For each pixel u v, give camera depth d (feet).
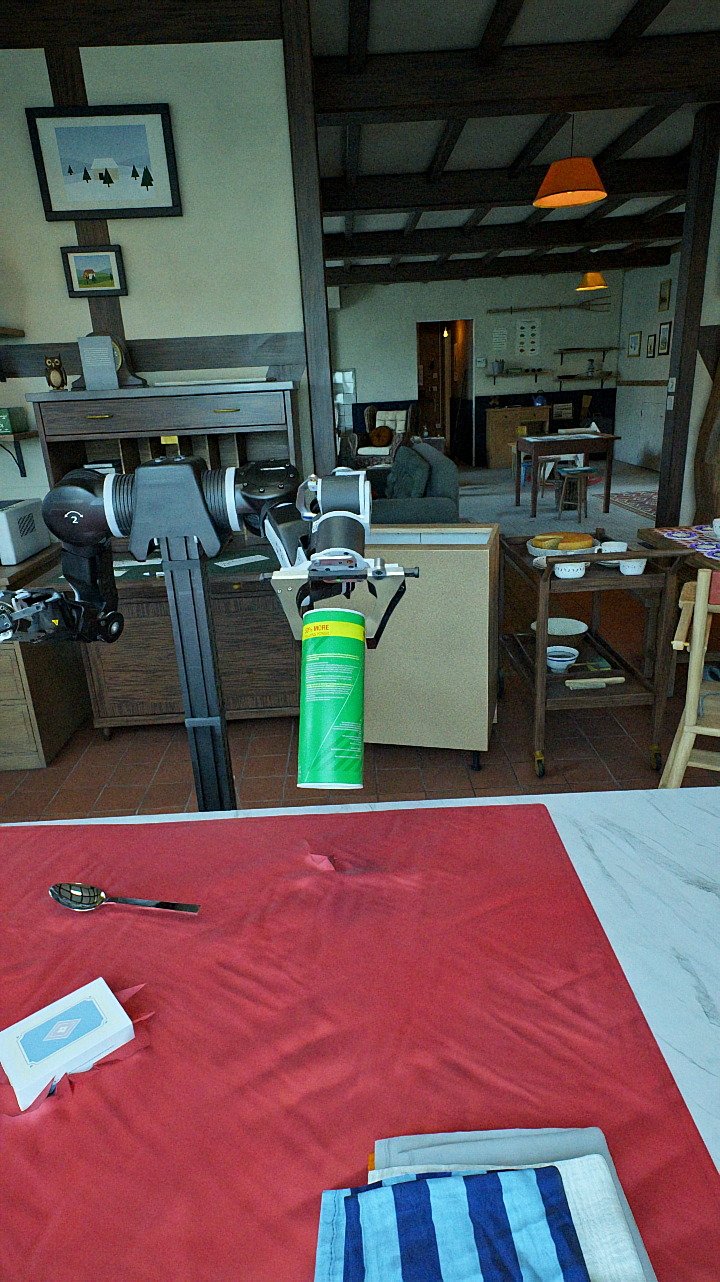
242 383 8.414
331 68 10.710
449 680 8.278
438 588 7.943
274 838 3.067
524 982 2.284
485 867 2.817
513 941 2.447
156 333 9.540
